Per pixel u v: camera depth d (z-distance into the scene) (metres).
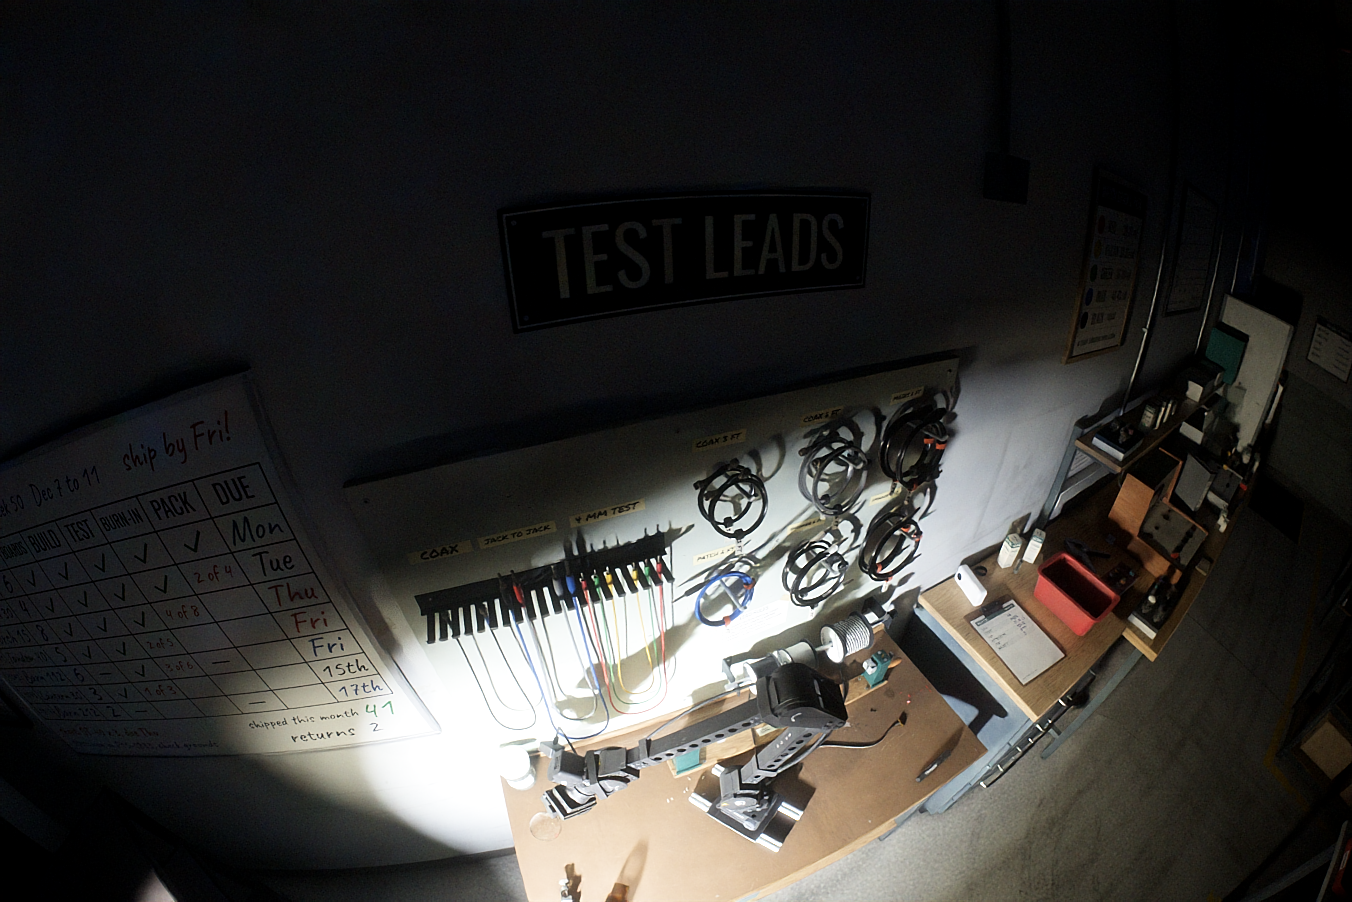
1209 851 0.798
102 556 0.507
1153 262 1.267
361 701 0.861
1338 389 1.948
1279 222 2.273
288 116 0.417
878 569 1.152
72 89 0.226
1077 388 1.346
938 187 0.789
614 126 0.576
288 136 0.429
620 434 0.772
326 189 0.482
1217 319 2.051
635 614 0.980
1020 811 1.419
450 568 0.773
